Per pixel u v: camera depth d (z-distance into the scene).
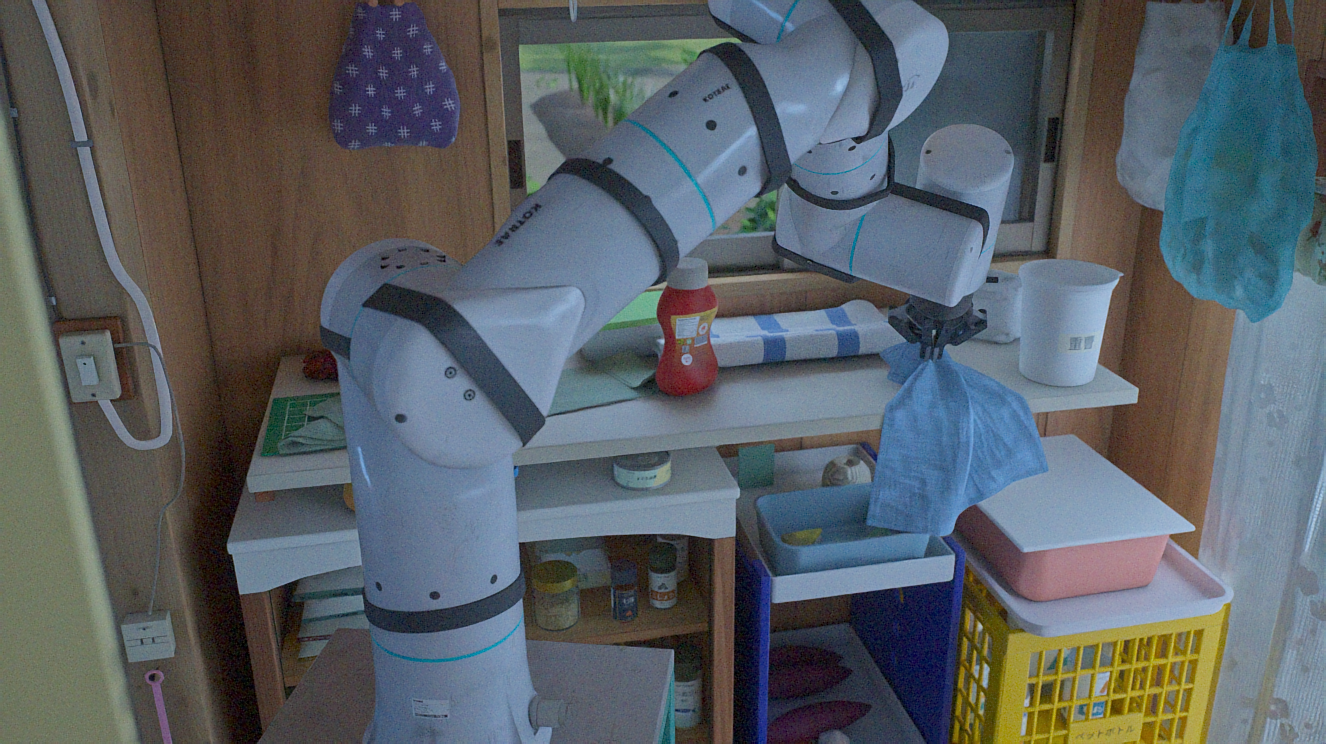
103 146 1.201
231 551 1.372
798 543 1.658
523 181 1.733
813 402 1.511
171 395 1.215
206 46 1.528
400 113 1.519
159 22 1.506
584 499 1.465
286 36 1.544
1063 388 1.547
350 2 1.546
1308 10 1.521
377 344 0.746
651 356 1.678
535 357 0.758
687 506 1.490
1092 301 1.501
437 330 0.718
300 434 1.396
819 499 1.730
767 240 1.851
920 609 1.761
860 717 1.844
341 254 1.663
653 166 0.780
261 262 1.643
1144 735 1.874
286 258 1.648
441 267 0.804
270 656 1.440
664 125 0.790
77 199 1.193
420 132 1.540
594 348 1.713
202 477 1.534
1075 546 1.603
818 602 2.061
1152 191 1.687
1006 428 1.515
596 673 1.061
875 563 1.609
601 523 1.472
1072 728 1.668
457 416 0.744
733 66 0.798
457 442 0.750
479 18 1.588
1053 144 1.873
